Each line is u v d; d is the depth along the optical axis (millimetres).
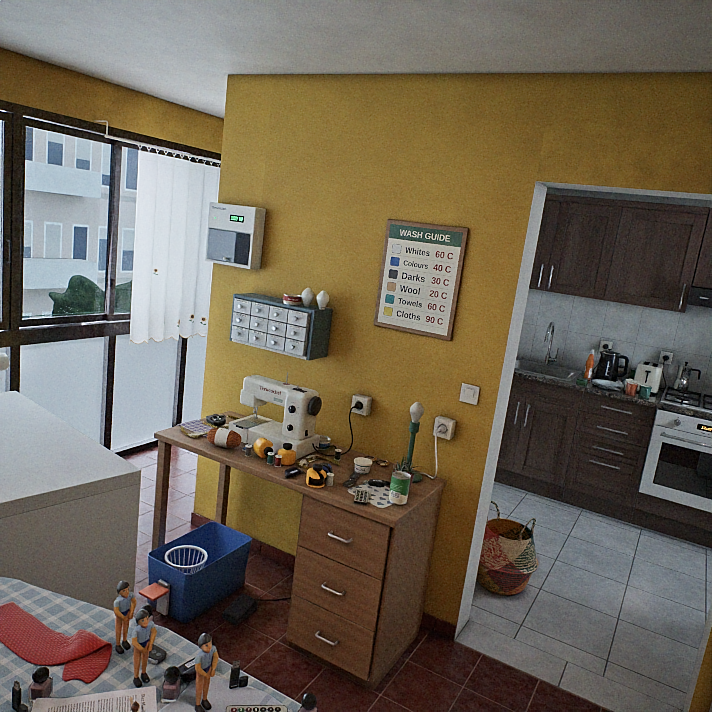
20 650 1235
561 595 3339
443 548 2821
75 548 1972
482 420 2660
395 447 2883
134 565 2160
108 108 3762
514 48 2132
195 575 2685
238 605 2825
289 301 2910
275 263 3097
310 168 2934
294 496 3207
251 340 2998
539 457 4552
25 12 2459
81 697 1143
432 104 2608
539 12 1782
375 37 2207
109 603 2117
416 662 2670
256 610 2876
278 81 2966
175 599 2721
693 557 3979
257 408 2933
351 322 2921
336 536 2390
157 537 2936
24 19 2565
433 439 2783
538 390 4500
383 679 2543
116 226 3999
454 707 2440
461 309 2649
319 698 2398
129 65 3190
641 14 1704
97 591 2070
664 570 3759
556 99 2367
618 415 4244
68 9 2344
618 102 2265
